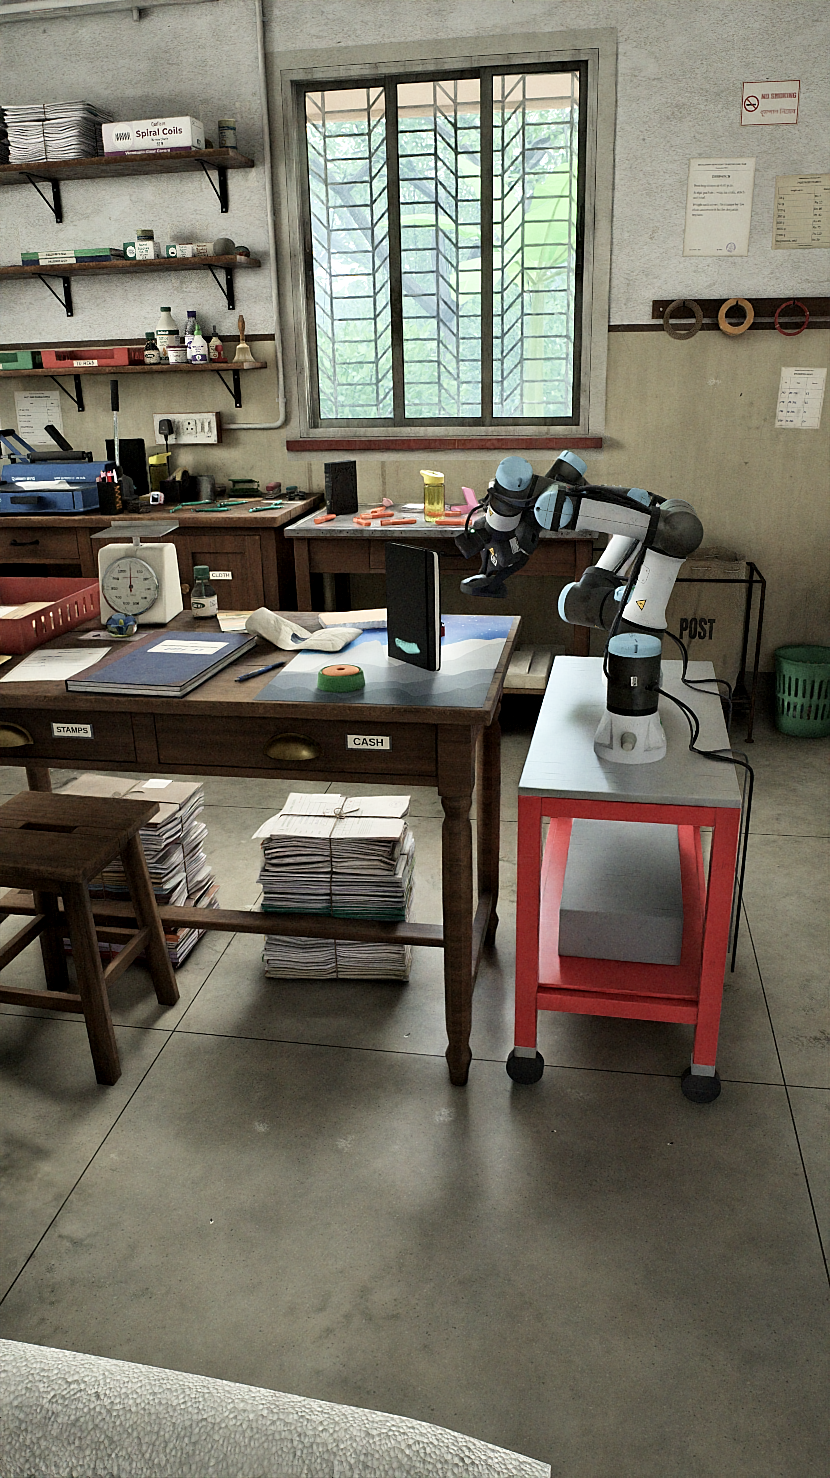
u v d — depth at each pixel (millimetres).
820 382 3482
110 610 2187
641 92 3275
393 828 2201
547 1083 1951
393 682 1775
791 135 3245
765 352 3481
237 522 3387
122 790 2407
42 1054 2063
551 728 1991
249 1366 1407
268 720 1746
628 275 3471
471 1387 1371
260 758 1774
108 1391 411
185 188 3614
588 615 2226
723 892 1722
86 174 3563
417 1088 1947
